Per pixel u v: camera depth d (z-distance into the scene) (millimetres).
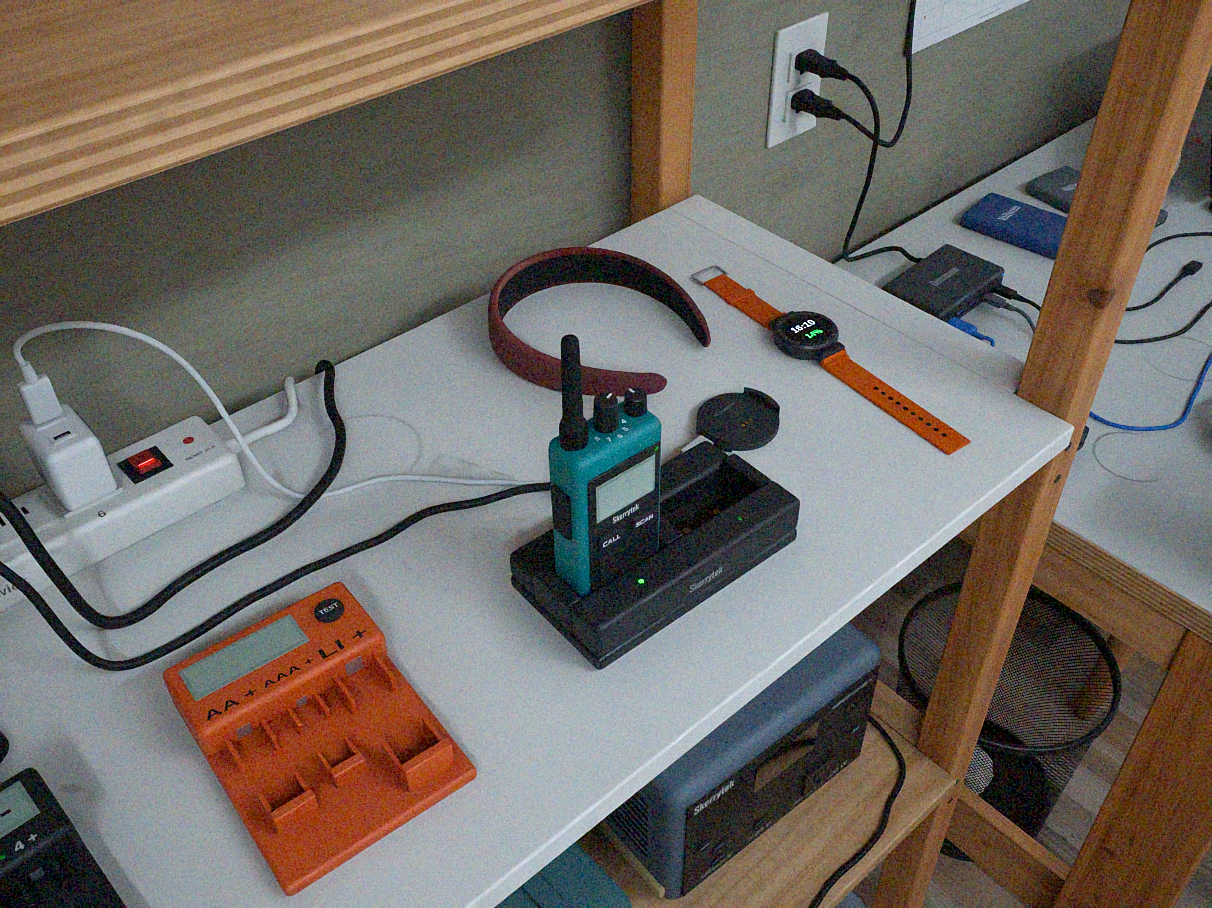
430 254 906
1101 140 652
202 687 566
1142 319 1158
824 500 703
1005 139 1450
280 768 555
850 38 1133
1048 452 743
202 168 742
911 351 815
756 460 731
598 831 989
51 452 627
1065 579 1017
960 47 1275
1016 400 773
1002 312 1169
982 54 1313
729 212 963
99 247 722
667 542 631
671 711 589
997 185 1363
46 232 696
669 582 607
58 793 558
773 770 906
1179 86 611
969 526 1078
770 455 734
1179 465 996
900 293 1145
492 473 724
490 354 818
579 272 877
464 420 764
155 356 787
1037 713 1580
